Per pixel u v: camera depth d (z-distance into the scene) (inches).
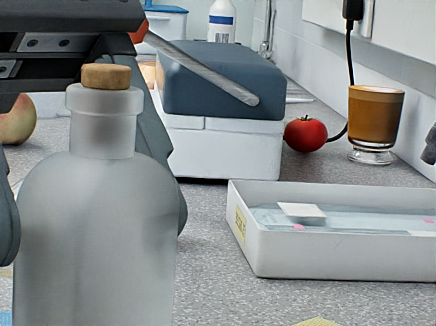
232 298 29.74
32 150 49.89
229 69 44.14
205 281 31.17
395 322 28.56
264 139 44.60
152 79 58.15
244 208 34.58
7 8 14.34
